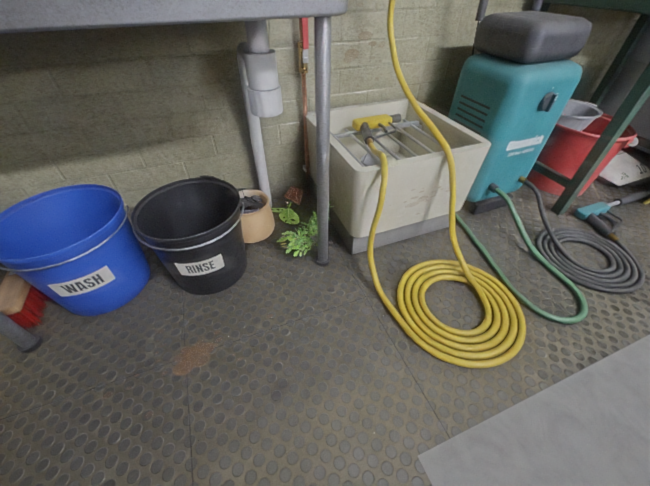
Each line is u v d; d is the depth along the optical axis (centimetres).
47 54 70.9
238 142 101.5
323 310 83.1
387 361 72.6
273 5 44.9
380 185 73.7
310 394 67.1
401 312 81.5
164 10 40.8
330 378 69.6
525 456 58.5
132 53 76.4
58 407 65.0
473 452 59.0
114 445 59.9
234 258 83.4
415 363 72.3
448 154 78.8
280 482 55.8
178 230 91.6
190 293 87.2
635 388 67.9
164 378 69.5
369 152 91.4
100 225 89.7
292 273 92.9
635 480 55.9
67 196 82.1
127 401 65.9
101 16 39.0
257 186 115.4
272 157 109.7
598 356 73.7
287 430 61.9
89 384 68.5
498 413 64.4
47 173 86.8
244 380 69.3
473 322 80.5
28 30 37.6
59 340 76.4
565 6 113.7
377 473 56.8
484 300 83.5
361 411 64.6
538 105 88.0
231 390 67.6
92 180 92.4
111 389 67.7
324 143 67.1
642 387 68.0
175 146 94.9
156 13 40.7
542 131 96.5
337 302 85.1
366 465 57.7
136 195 100.4
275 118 100.8
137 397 66.5
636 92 85.1
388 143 121.2
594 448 59.5
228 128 97.3
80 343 75.8
